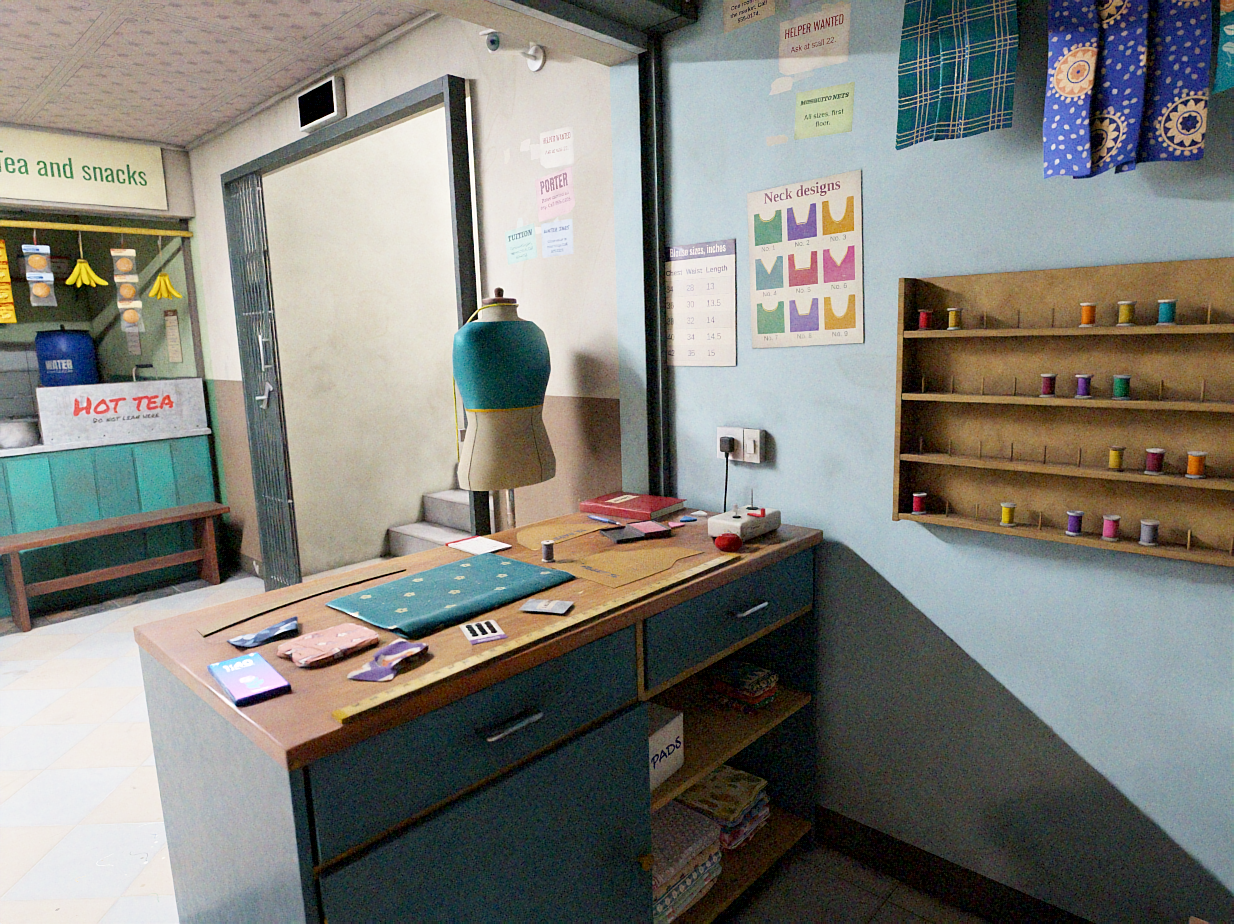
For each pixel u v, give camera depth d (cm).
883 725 185.3
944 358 162.3
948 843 177.9
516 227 251.2
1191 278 131.6
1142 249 136.8
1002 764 166.8
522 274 252.4
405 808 107.1
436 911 110.3
